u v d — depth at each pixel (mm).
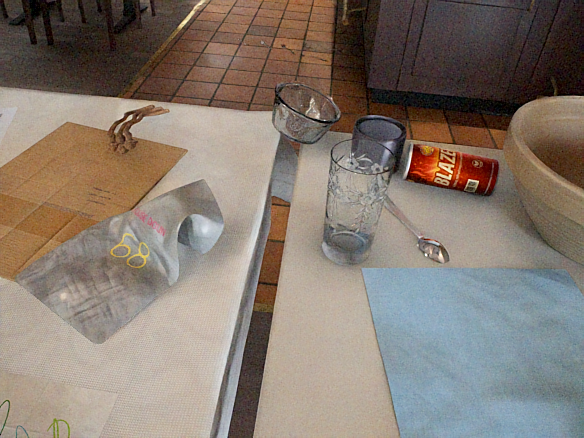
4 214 571
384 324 484
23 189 610
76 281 486
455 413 413
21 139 708
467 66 2342
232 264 528
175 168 674
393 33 2289
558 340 481
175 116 783
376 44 2330
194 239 511
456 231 606
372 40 2430
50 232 552
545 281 545
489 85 2401
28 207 583
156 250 514
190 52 2960
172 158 685
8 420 384
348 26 3527
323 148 740
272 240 1683
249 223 582
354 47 3197
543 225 552
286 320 482
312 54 3051
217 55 2943
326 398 419
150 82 2594
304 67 2880
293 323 480
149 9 3559
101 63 2751
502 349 468
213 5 3722
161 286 502
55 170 646
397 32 2284
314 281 525
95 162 666
